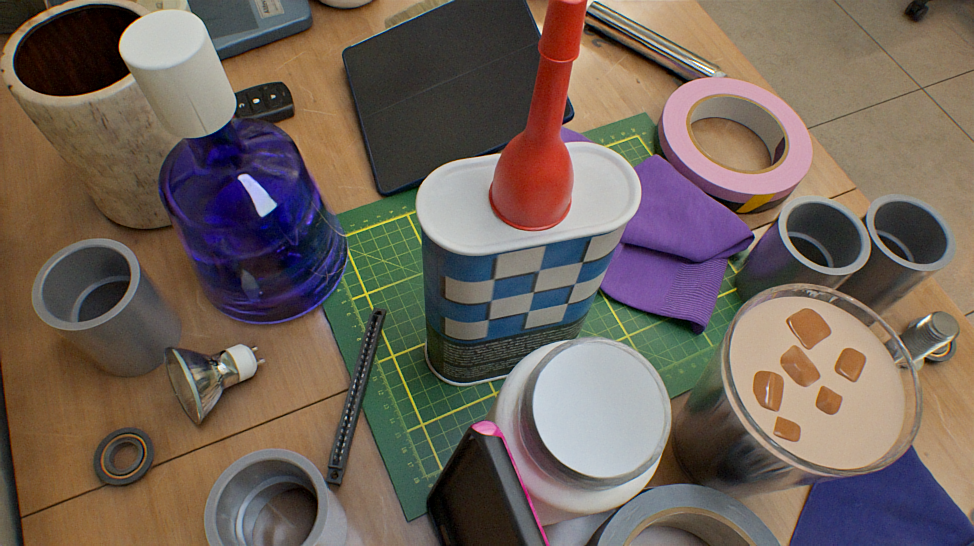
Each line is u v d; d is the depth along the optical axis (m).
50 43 0.404
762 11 1.970
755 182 0.493
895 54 1.917
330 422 0.413
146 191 0.435
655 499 0.358
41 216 0.473
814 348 0.323
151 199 0.443
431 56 0.522
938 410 0.441
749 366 0.317
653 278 0.472
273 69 0.555
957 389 0.450
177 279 0.455
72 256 0.382
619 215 0.298
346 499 0.391
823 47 1.909
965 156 1.737
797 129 0.525
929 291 0.487
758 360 0.319
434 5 0.552
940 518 0.396
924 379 0.452
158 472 0.392
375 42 0.541
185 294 0.450
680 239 0.469
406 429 0.411
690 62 0.561
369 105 0.522
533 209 0.281
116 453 0.395
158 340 0.407
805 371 0.314
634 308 0.462
